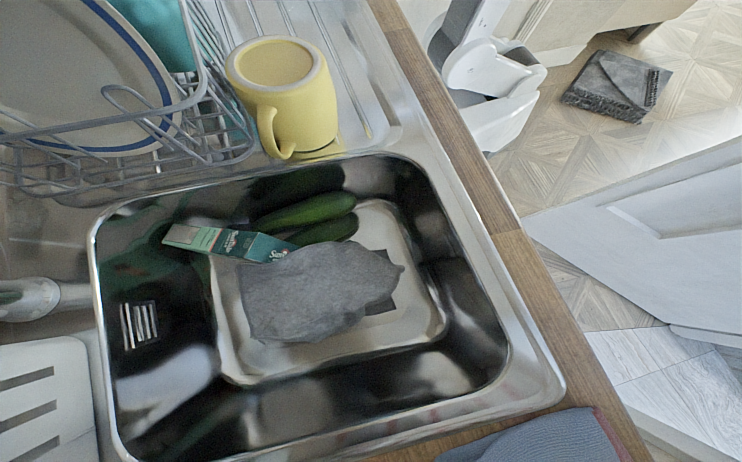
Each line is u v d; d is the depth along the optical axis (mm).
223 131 254
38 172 262
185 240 292
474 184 267
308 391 294
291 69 198
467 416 211
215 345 347
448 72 722
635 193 666
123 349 237
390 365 315
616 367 1048
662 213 684
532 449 202
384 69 300
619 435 212
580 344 229
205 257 385
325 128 248
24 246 242
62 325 225
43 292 223
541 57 1339
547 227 1031
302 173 282
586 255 1027
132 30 160
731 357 1036
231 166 273
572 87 1341
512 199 1229
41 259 240
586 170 1273
